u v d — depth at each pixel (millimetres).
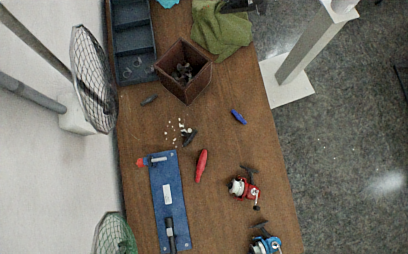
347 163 1646
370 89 1769
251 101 847
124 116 835
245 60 882
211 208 768
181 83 808
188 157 804
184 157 804
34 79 436
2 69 350
